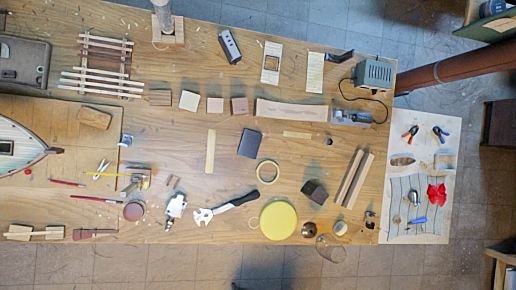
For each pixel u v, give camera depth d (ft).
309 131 3.473
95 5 2.849
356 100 3.616
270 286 6.201
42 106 2.718
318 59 3.452
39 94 2.759
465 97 7.327
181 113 3.093
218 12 5.706
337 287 6.612
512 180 7.839
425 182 4.005
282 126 3.384
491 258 7.756
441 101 7.145
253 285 6.104
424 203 4.015
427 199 4.025
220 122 3.201
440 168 4.054
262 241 3.377
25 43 2.708
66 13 2.785
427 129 3.983
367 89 3.593
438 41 7.053
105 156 2.870
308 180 3.494
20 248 5.014
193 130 3.131
